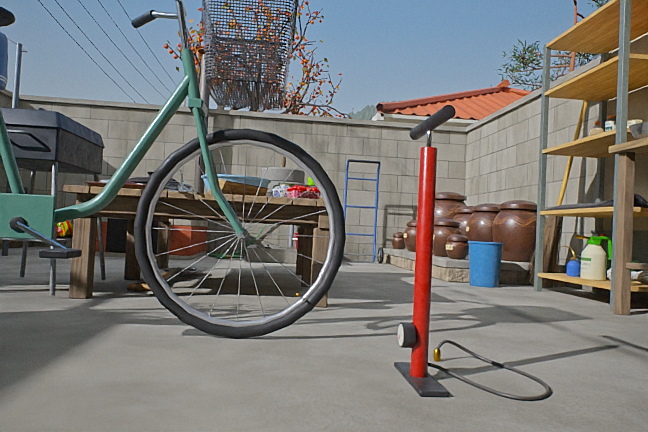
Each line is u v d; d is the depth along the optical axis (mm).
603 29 2886
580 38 3029
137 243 1365
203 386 970
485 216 4170
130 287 2258
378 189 5542
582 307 2471
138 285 2262
